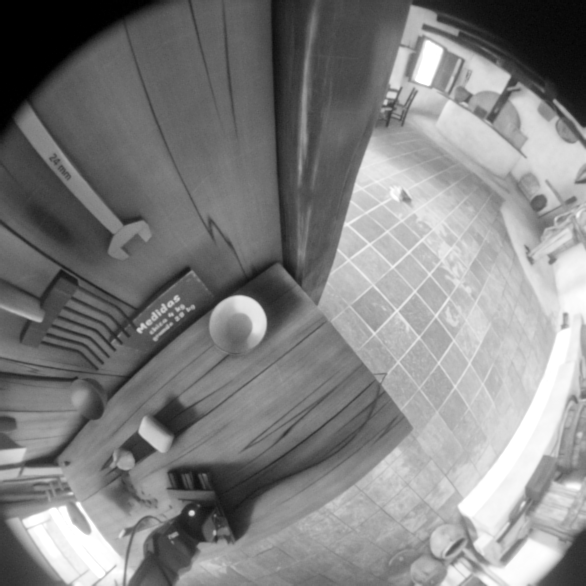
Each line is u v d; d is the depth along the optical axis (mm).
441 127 2300
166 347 415
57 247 109
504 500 599
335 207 347
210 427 376
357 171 285
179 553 155
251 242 370
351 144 216
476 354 1276
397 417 389
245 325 427
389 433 380
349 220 1537
